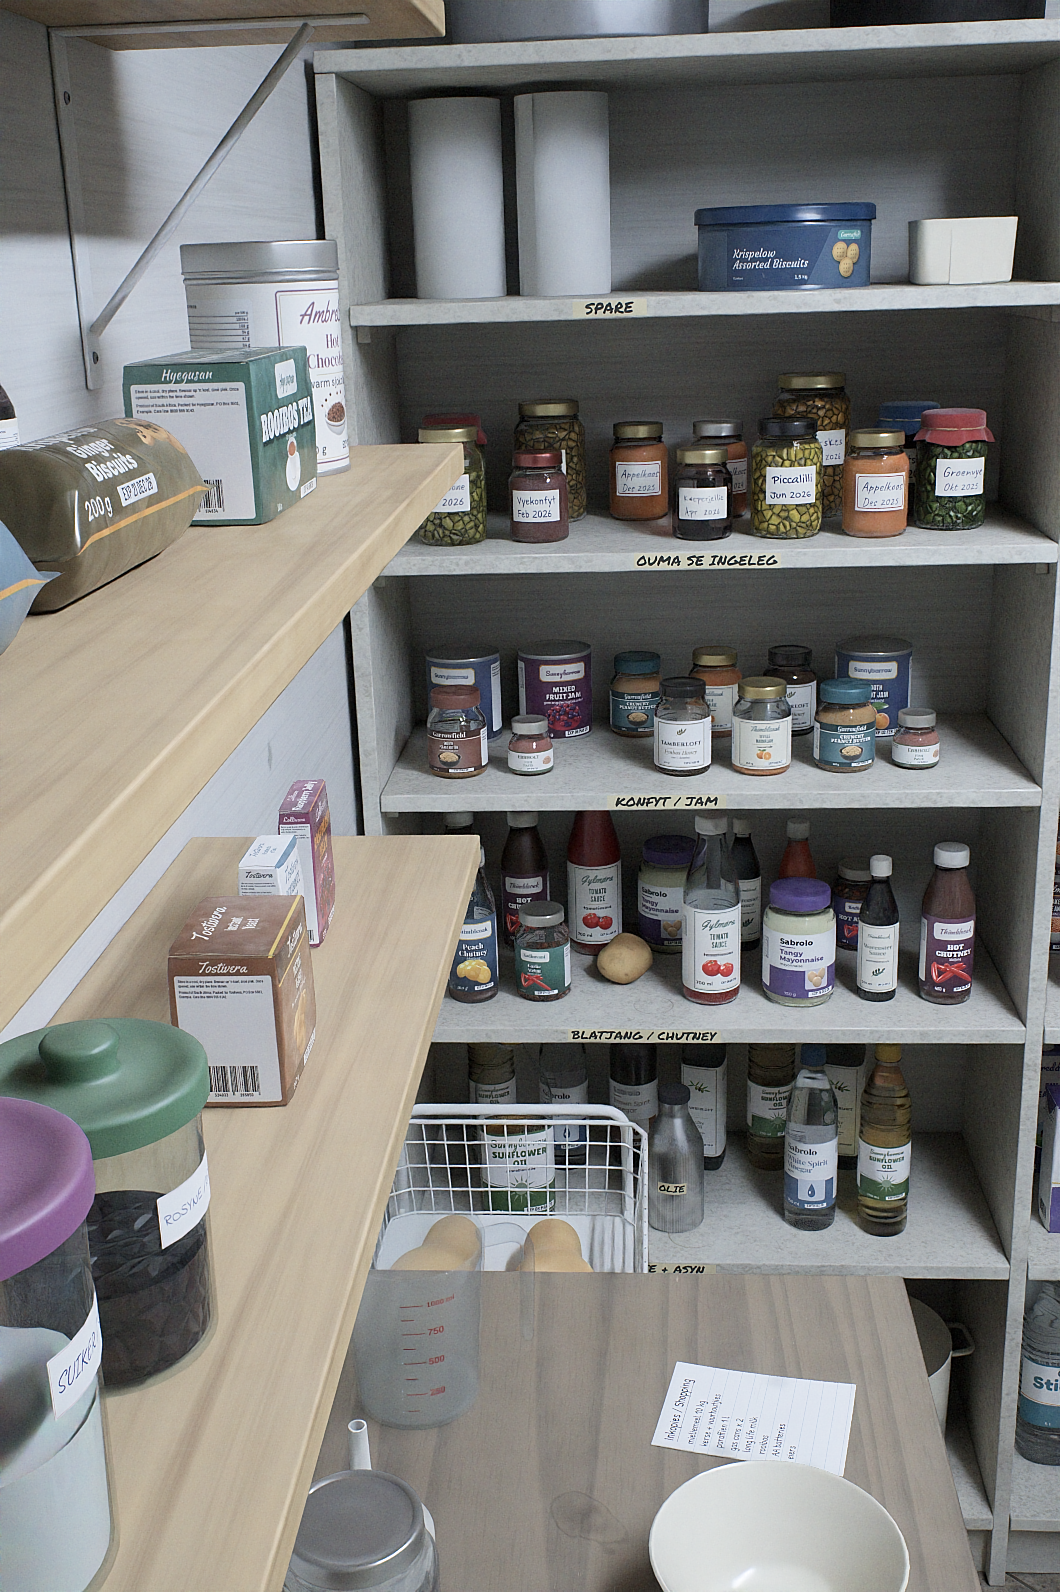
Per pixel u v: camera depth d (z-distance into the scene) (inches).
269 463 34.04
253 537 32.23
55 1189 20.54
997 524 79.44
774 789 78.76
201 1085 26.00
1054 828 78.19
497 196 79.41
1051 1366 91.82
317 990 40.61
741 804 78.71
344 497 37.28
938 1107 98.64
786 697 86.26
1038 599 78.01
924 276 73.94
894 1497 48.98
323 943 43.40
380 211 81.81
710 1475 46.18
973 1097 94.96
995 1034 81.49
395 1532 38.74
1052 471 75.10
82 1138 21.74
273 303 39.31
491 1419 52.82
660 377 86.66
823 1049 86.59
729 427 82.21
